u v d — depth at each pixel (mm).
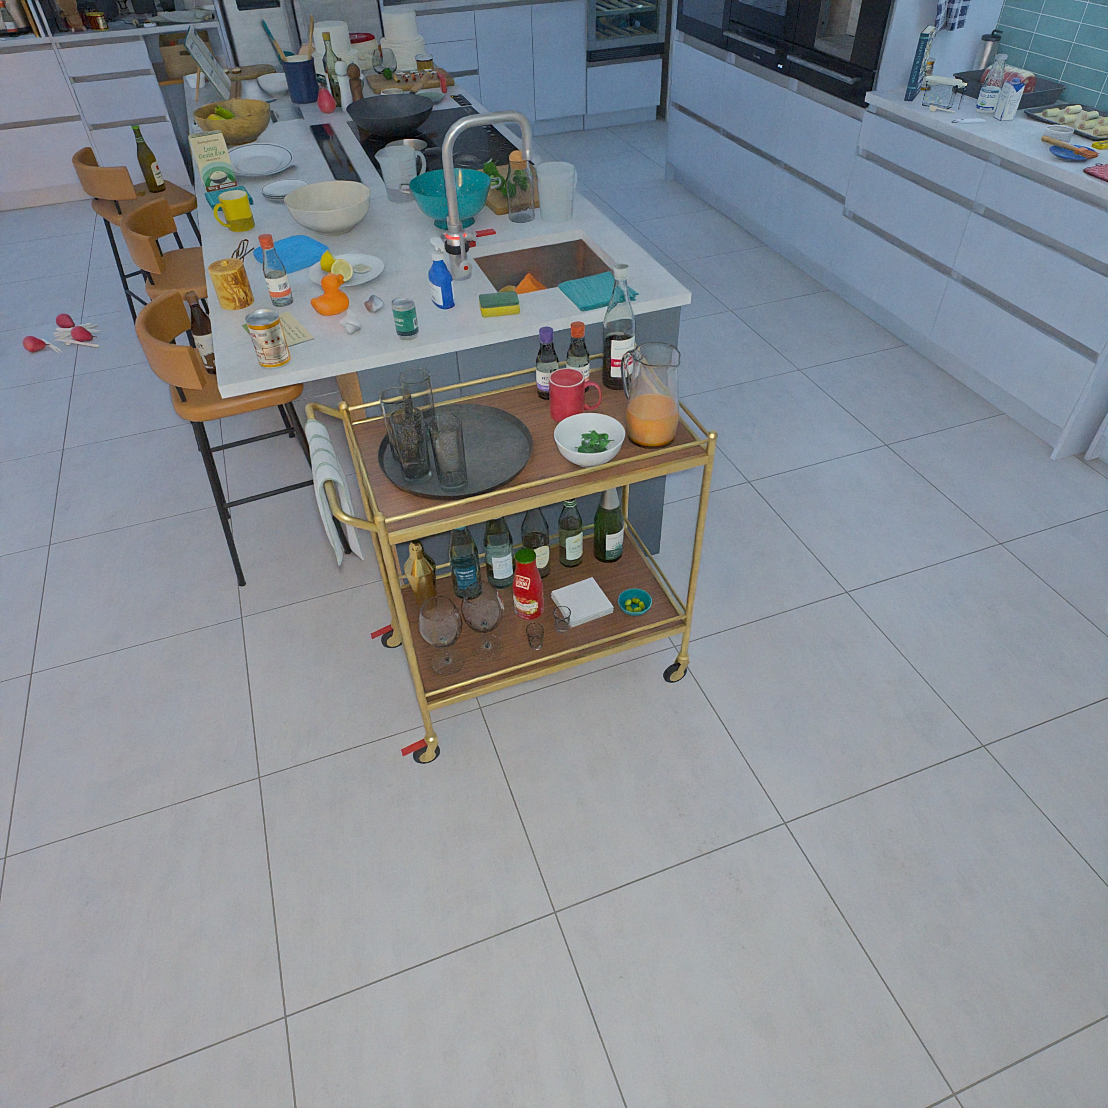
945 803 1984
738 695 2236
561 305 1993
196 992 1709
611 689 2262
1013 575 2550
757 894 1832
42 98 4785
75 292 4223
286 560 2682
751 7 3952
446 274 1939
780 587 2536
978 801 1986
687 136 4832
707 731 2153
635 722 2180
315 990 1706
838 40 3539
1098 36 3000
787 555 2641
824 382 3406
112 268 4435
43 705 2269
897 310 3541
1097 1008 1645
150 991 1712
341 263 2088
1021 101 3094
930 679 2261
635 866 1886
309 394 3435
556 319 1941
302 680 2312
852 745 2111
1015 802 1982
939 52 3369
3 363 3694
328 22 3564
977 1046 1600
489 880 1870
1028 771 2043
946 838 1918
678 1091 1557
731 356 3582
